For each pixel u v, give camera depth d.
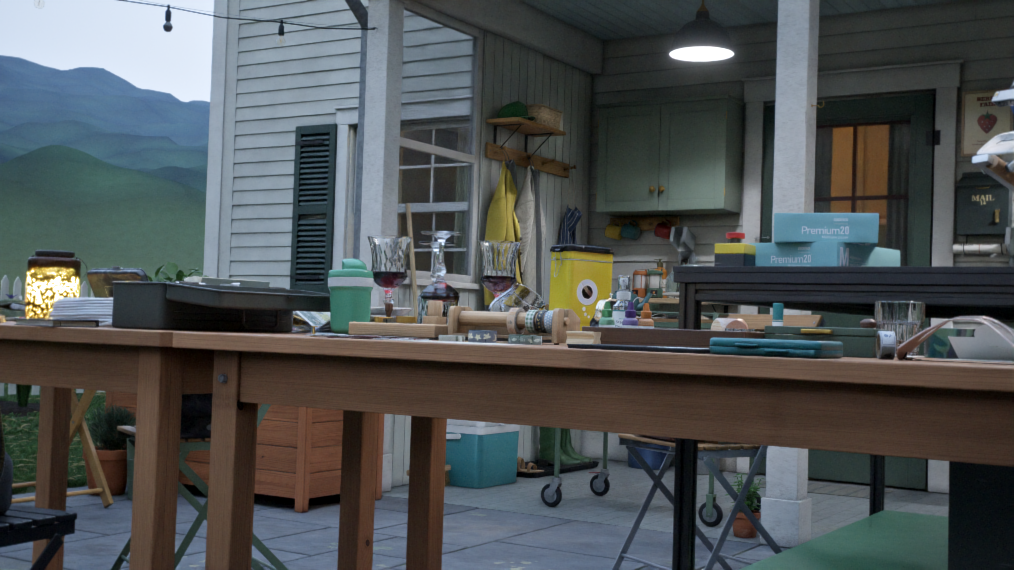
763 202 6.658
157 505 2.189
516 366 1.803
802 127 4.434
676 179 6.704
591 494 5.611
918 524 3.538
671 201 6.706
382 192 5.447
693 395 1.652
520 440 6.612
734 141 6.662
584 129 7.211
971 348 1.846
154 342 2.128
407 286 5.715
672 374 1.670
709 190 6.598
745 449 3.456
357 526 2.682
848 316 6.384
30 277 2.750
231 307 2.182
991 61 6.107
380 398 1.934
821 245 2.537
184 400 3.163
